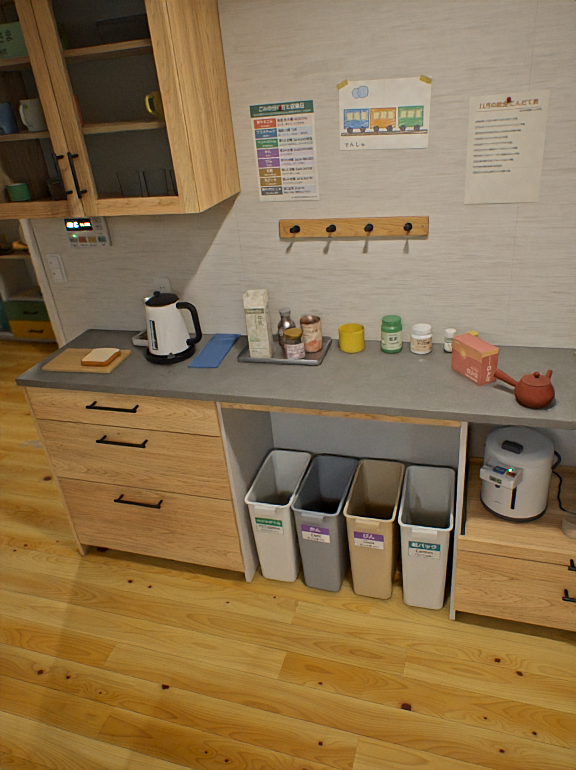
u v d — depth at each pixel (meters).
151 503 2.195
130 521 2.286
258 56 1.745
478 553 1.831
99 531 2.379
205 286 2.186
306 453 2.323
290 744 1.706
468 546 1.830
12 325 4.735
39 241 2.321
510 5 1.502
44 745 1.774
